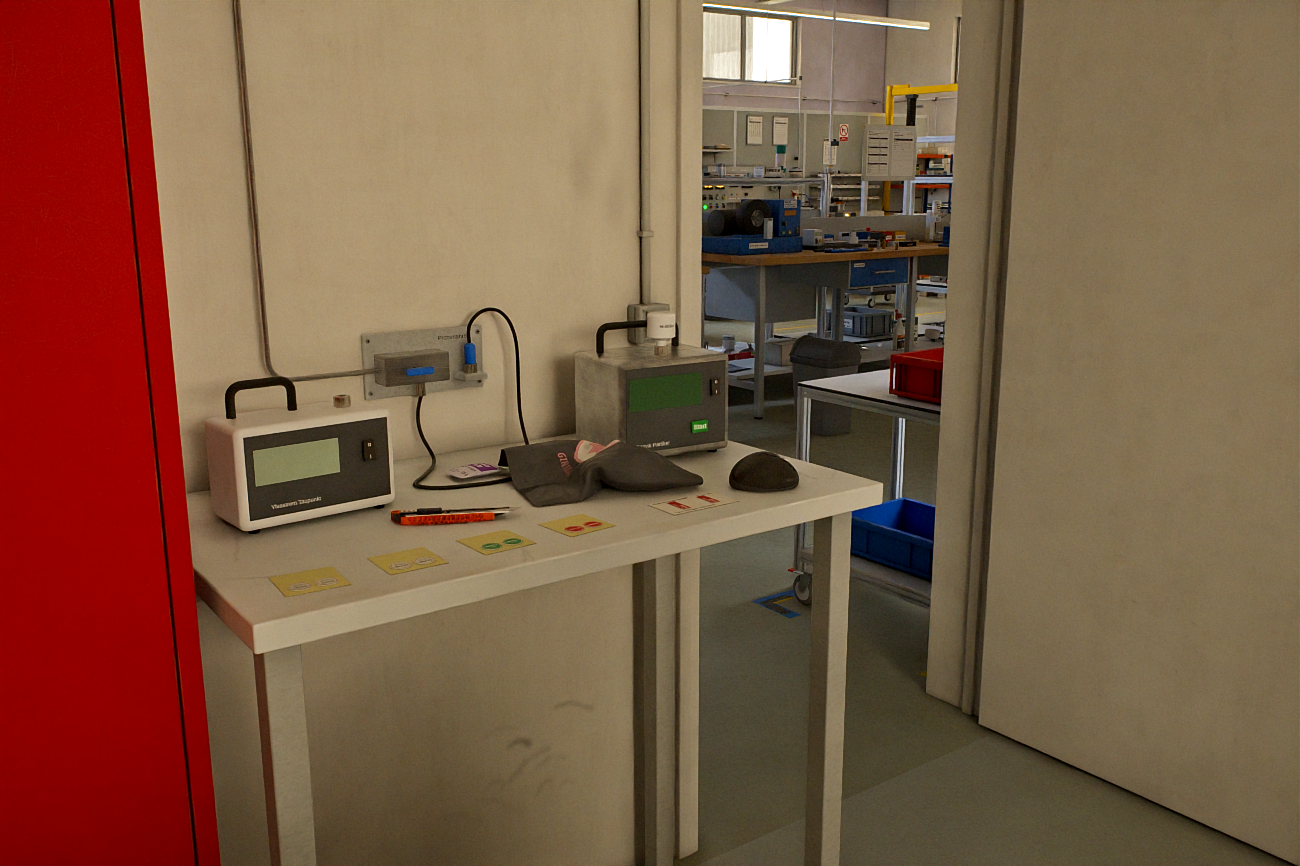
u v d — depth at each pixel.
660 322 1.756
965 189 2.718
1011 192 2.617
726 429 1.826
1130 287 2.370
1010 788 2.557
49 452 1.111
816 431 6.071
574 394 1.970
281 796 1.224
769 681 3.102
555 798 2.098
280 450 1.414
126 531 1.166
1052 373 2.543
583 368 1.801
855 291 11.957
